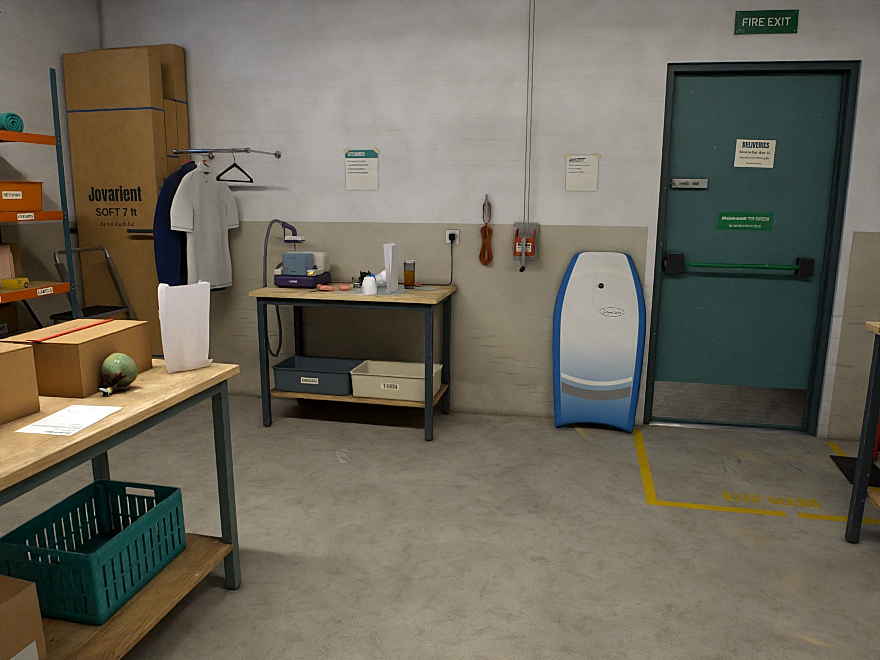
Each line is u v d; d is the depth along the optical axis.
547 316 3.933
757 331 3.786
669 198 3.748
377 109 3.907
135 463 3.300
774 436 3.751
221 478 2.145
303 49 3.931
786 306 3.725
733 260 3.739
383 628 2.039
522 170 3.797
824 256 3.616
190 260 3.703
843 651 1.918
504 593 2.230
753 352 3.814
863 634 1.994
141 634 1.726
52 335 1.794
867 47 3.294
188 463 3.312
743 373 3.850
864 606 2.137
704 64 3.506
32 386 1.604
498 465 3.328
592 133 3.674
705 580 2.304
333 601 2.176
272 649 1.933
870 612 2.104
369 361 4.066
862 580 2.290
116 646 1.666
